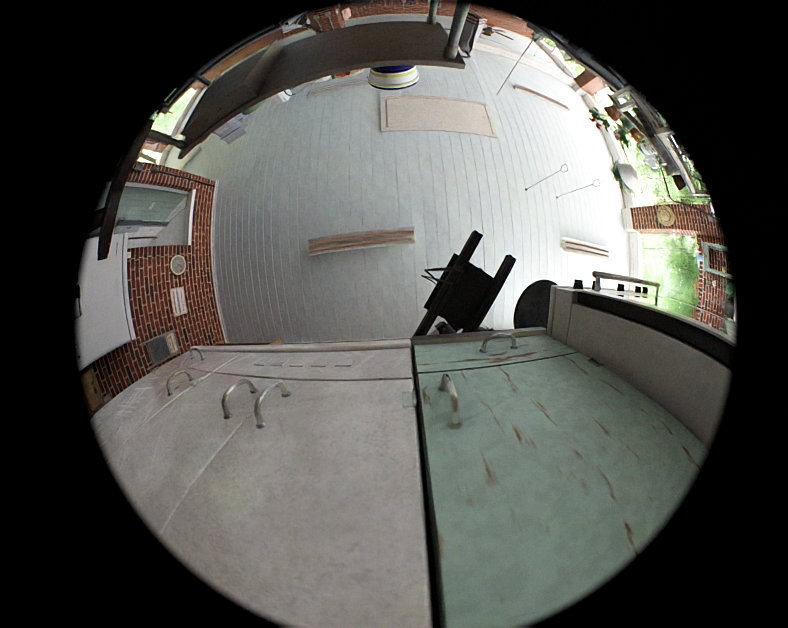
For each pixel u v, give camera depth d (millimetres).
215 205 1736
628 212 1572
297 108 1383
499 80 1181
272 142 1550
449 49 186
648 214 1126
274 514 107
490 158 1724
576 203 1814
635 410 158
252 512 99
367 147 1696
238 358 506
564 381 303
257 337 2320
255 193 1774
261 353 549
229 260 2008
